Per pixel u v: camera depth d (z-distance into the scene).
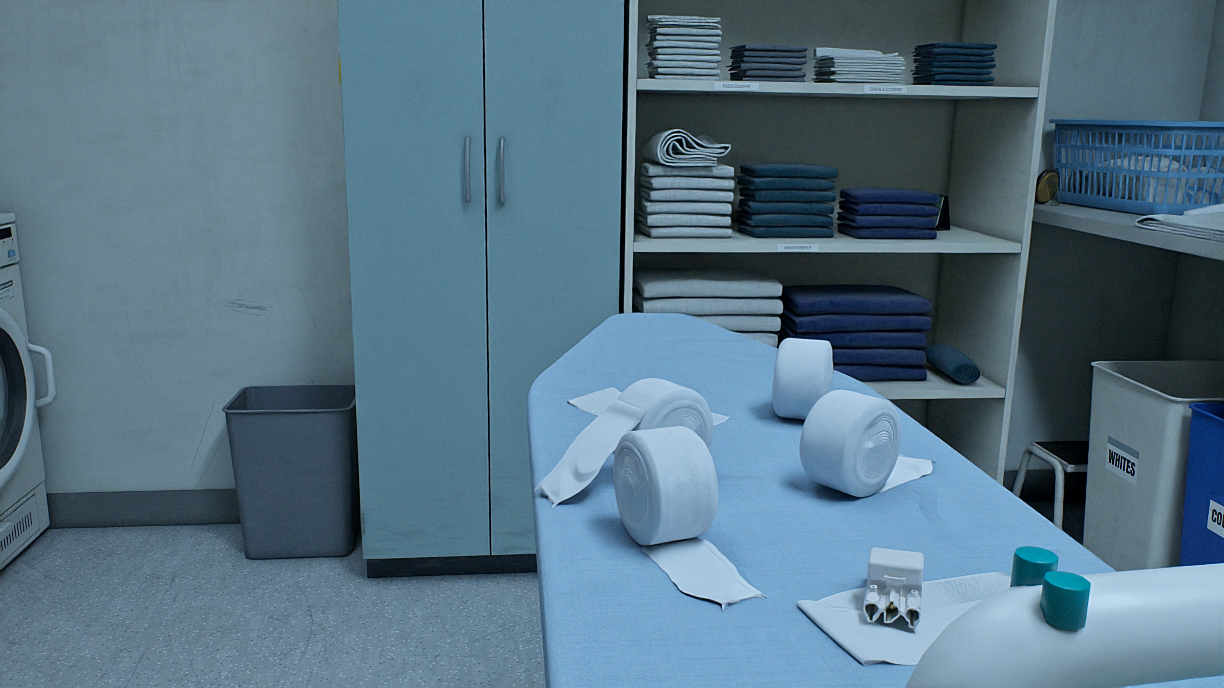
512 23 2.114
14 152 2.471
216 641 2.139
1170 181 2.400
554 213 2.217
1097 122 2.466
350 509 2.532
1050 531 0.638
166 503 2.707
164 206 2.539
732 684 0.460
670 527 0.582
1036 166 2.314
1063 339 2.901
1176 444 2.134
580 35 2.135
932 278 2.808
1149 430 2.196
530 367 2.292
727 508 0.666
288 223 2.583
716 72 2.248
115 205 2.526
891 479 0.723
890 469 0.697
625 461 0.606
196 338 2.624
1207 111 2.758
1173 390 2.447
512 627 2.219
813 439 0.679
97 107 2.468
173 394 2.652
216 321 2.620
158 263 2.570
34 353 2.587
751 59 2.262
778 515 0.656
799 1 2.592
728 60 2.607
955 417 2.715
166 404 2.656
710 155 2.291
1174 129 2.254
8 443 2.394
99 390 2.628
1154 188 2.317
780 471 0.737
